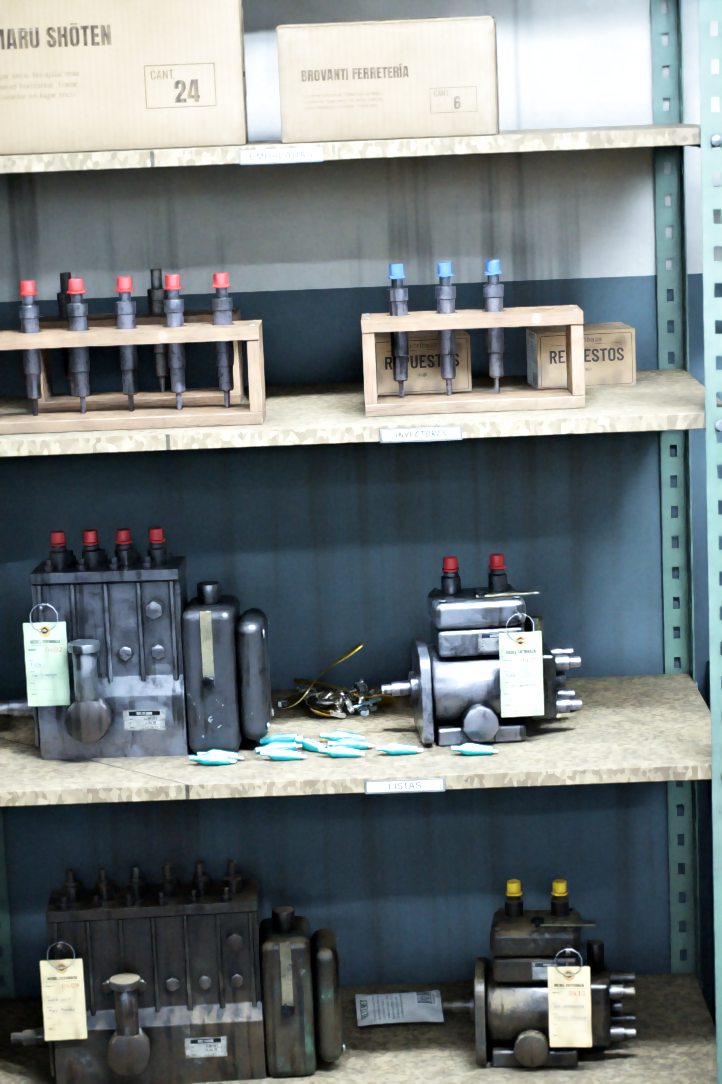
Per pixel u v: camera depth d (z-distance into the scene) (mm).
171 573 2925
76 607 2944
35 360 2847
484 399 2843
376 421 2799
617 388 3015
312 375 3214
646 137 2705
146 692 2950
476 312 2863
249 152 2708
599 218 3177
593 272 3189
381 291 3195
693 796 3292
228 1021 3023
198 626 2926
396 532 3249
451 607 2927
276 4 3133
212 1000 3027
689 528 3219
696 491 3237
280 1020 3019
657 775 2828
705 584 3259
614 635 3271
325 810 3314
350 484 3238
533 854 3323
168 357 2849
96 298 3198
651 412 2777
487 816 3315
